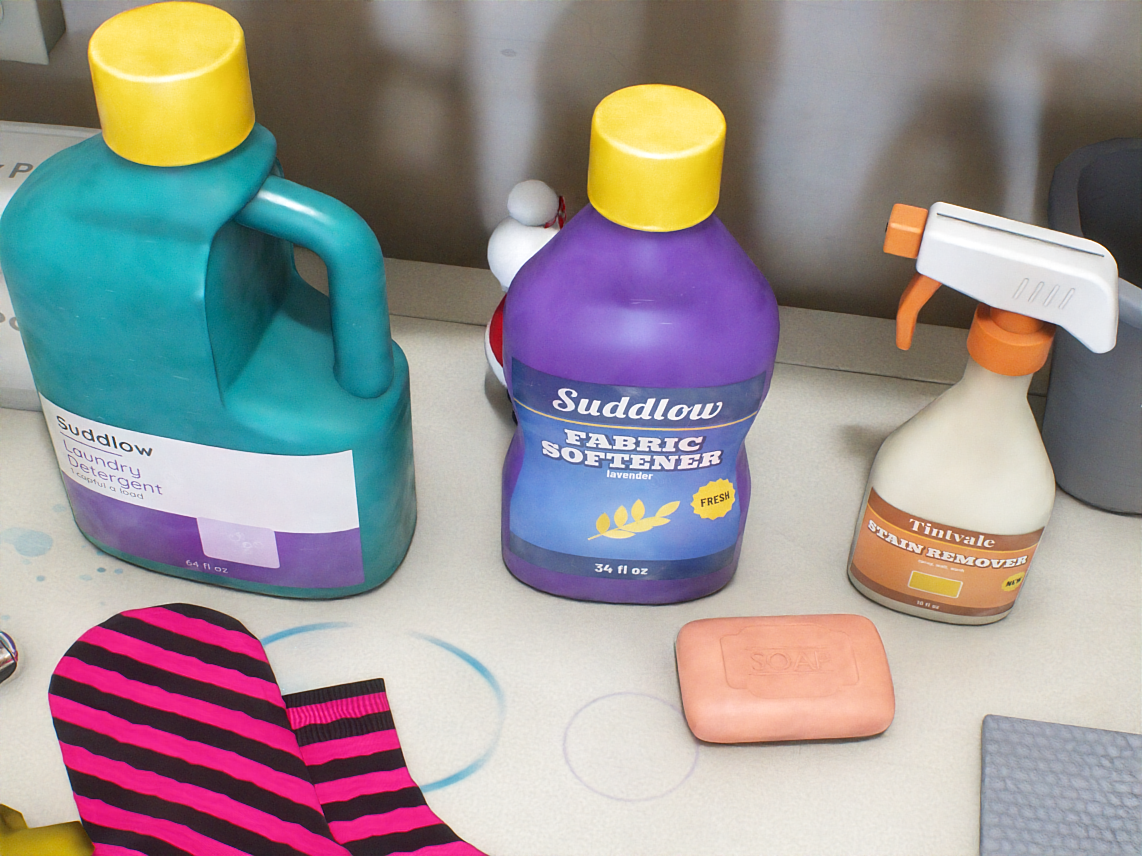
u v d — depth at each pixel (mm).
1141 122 846
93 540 779
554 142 915
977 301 955
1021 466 699
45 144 825
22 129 833
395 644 755
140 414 688
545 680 744
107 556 785
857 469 843
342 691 732
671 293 635
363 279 653
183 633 752
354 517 727
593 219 632
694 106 610
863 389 885
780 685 714
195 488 717
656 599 769
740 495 735
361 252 645
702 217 617
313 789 694
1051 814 693
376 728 719
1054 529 818
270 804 688
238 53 594
